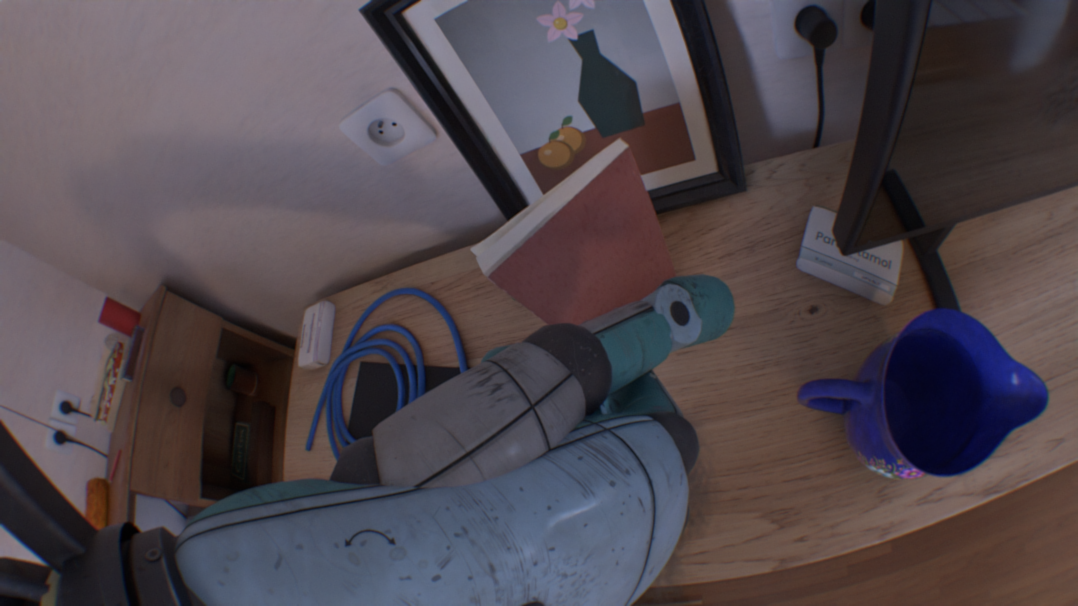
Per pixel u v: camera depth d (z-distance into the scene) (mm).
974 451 105
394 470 66
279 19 240
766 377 281
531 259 229
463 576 53
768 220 330
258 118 333
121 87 234
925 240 220
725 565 232
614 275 290
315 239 545
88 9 147
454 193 479
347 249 575
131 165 335
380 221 519
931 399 181
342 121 352
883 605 385
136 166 339
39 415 409
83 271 547
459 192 478
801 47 263
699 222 364
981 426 111
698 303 121
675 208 371
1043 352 136
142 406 479
